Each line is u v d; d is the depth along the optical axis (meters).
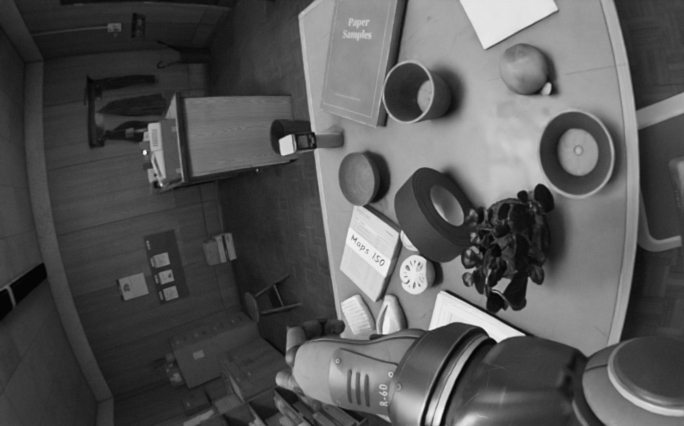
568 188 0.310
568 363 0.075
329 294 2.323
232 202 3.710
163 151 1.602
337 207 0.811
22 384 1.168
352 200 0.692
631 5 0.543
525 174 0.419
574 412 0.057
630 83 0.256
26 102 2.070
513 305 0.324
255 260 3.447
